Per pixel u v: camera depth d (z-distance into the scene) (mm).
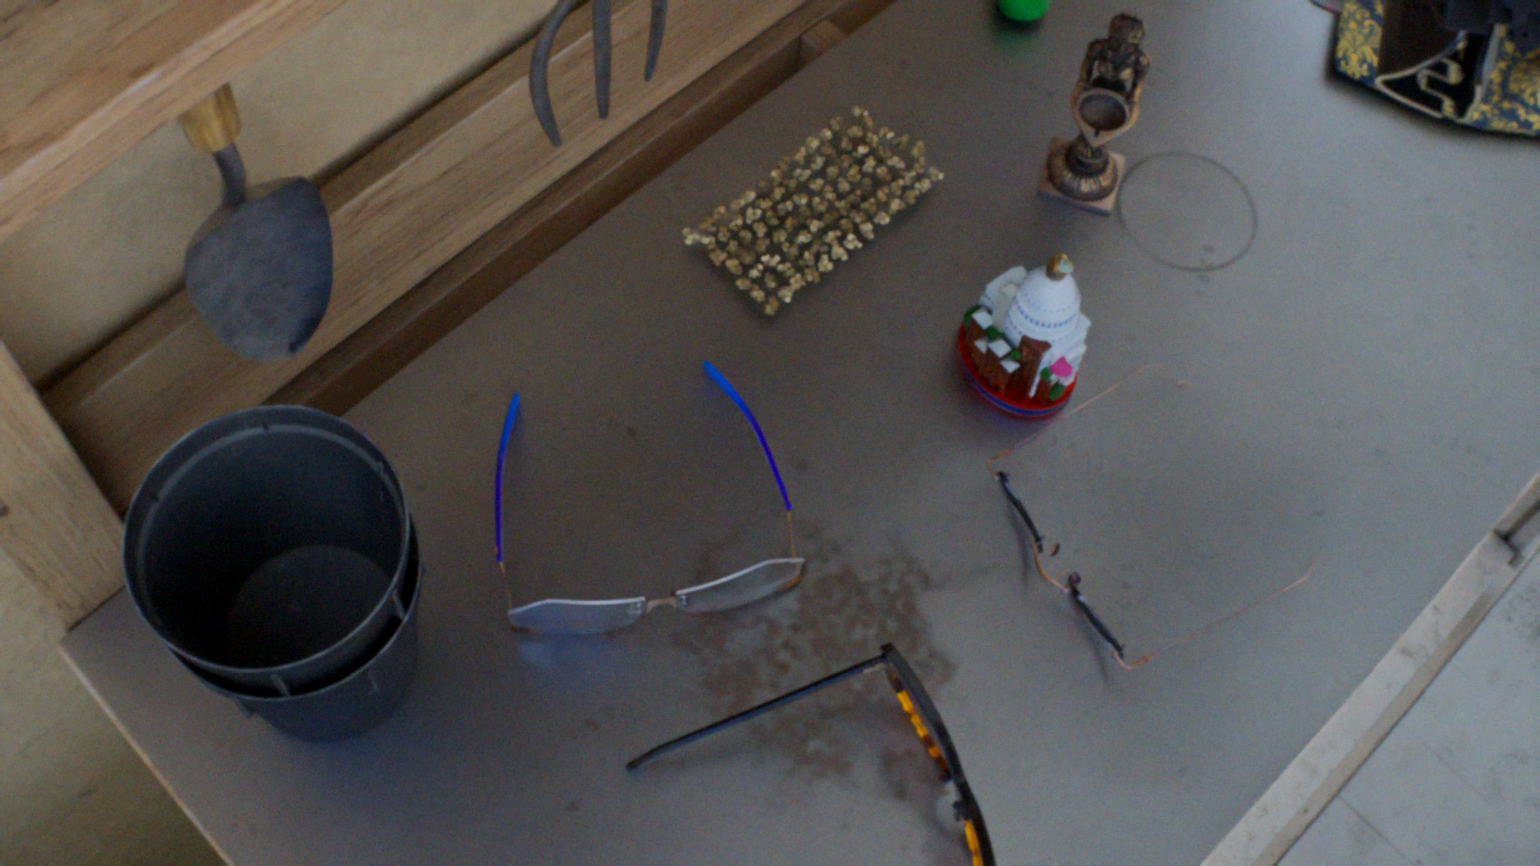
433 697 884
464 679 889
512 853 848
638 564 921
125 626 894
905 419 966
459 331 982
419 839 849
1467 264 1029
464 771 866
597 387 969
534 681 890
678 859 850
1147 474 955
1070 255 1019
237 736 870
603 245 1012
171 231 845
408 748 871
